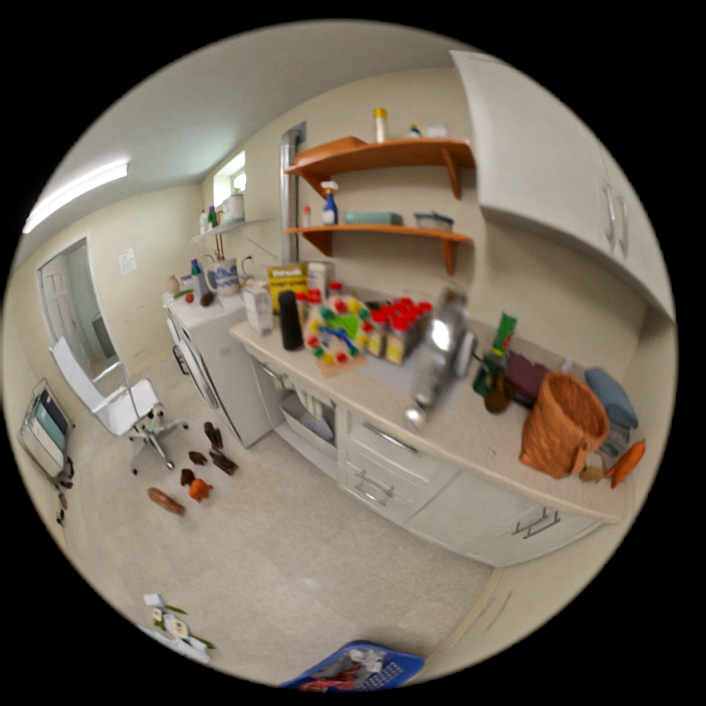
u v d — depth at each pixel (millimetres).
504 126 160
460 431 418
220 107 435
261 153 1011
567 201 175
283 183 931
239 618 327
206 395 1054
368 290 1046
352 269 1072
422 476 547
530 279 534
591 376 315
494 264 615
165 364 2208
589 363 426
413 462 546
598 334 363
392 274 939
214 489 1028
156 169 852
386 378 590
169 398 1697
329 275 957
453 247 640
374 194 783
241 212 1118
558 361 535
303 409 1464
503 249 562
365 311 575
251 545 761
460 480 440
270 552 744
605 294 288
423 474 540
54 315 769
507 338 621
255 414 1293
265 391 1202
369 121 551
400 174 657
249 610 395
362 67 252
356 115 554
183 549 611
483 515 433
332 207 770
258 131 899
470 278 709
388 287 986
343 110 560
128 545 421
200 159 1084
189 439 1333
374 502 864
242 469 1189
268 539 811
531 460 284
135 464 1000
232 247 1804
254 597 480
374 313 619
